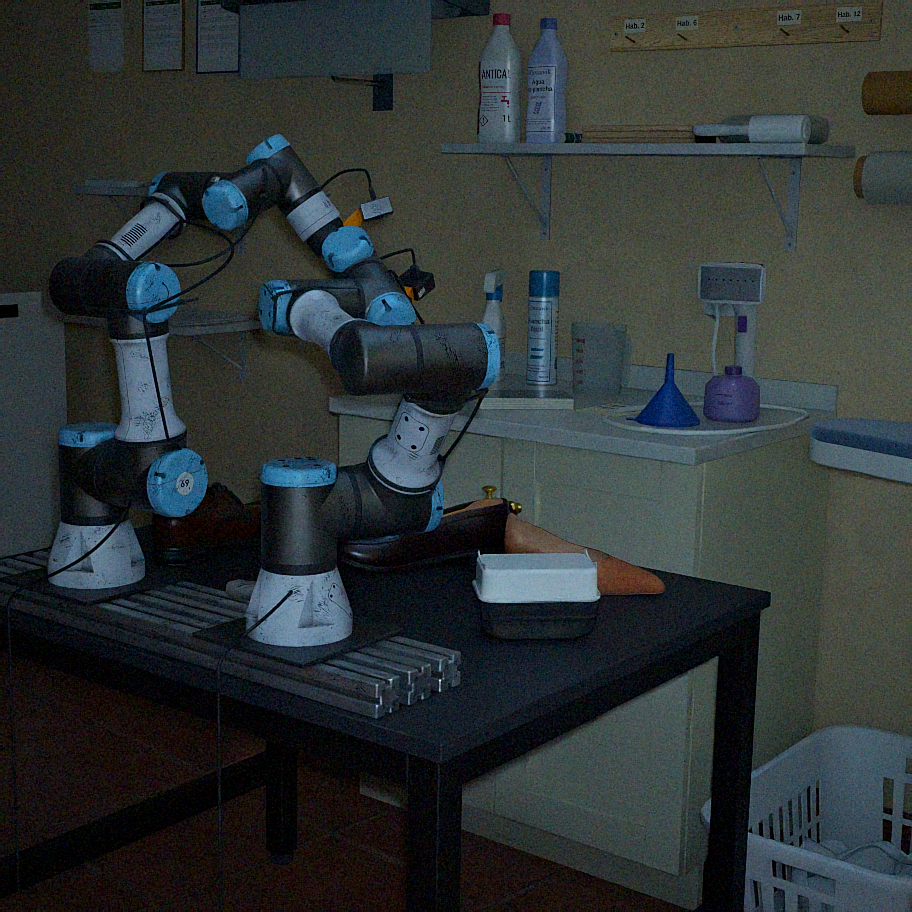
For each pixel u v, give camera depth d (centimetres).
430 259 345.6
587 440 257.8
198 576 220.8
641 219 309.7
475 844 294.0
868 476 286.4
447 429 171.7
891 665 288.7
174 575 203.6
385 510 177.8
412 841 162.8
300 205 200.8
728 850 222.4
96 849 245.4
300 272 371.7
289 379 379.1
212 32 378.1
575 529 265.9
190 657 181.4
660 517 253.7
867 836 285.1
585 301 320.9
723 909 223.2
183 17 384.1
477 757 164.5
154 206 198.2
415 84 341.5
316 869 282.2
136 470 188.1
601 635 195.8
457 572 225.7
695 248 302.8
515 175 313.4
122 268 183.4
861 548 289.3
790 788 272.1
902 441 231.7
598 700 184.1
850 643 293.4
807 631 291.1
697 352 305.7
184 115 389.9
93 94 411.1
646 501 255.9
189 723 355.8
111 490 191.9
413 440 171.4
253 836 295.7
